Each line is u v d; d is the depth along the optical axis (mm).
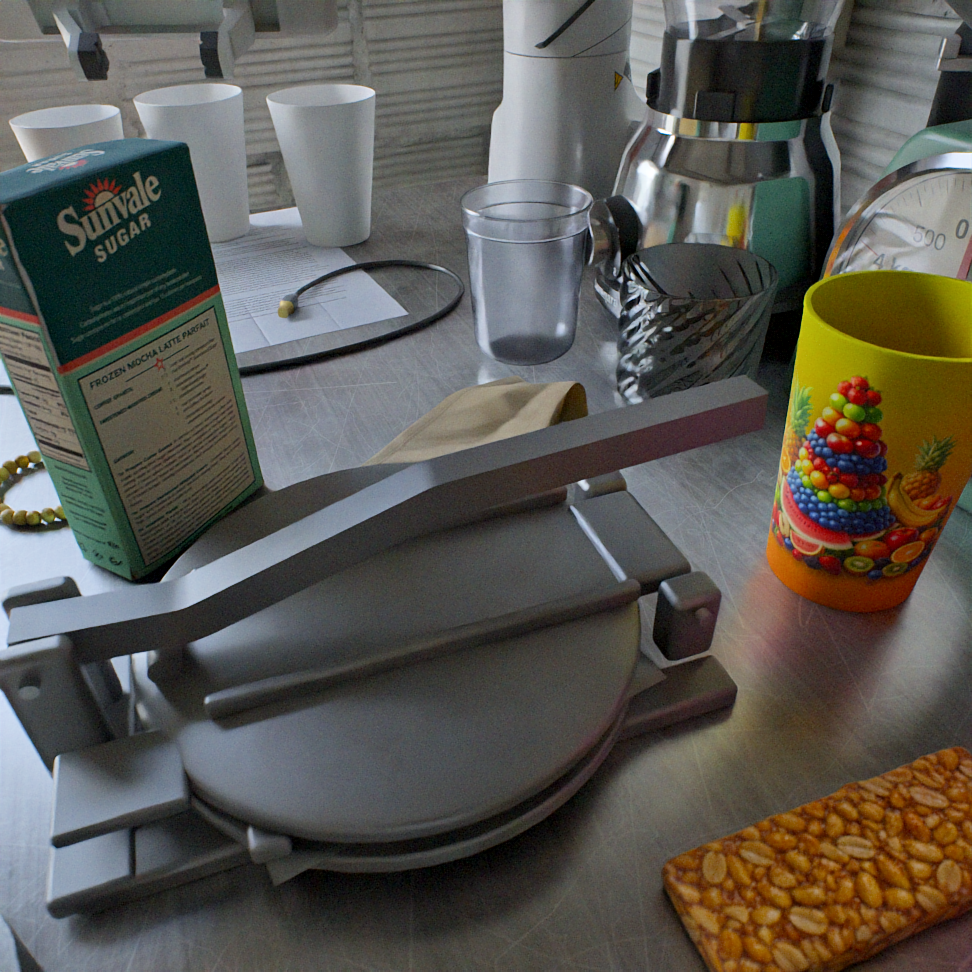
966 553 380
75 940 250
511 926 250
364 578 318
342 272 676
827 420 308
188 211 345
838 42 654
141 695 277
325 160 674
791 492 342
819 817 261
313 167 678
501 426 465
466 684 274
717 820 276
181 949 247
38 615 266
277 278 674
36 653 250
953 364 271
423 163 1221
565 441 291
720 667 316
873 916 235
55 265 297
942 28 579
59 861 258
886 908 237
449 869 265
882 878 244
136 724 302
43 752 270
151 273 335
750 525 401
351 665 274
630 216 530
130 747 260
